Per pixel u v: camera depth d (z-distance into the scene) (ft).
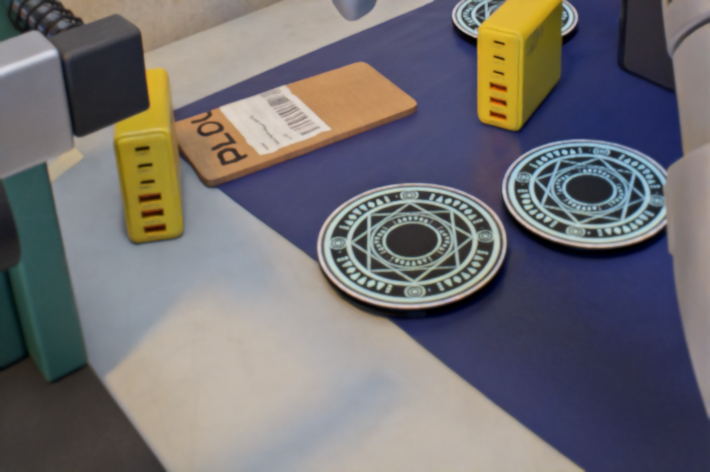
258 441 1.185
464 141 1.858
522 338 1.341
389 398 1.252
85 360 1.251
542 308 1.398
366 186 1.729
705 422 1.161
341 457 1.158
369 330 1.380
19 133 0.722
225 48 2.297
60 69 0.738
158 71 1.722
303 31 2.370
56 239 1.180
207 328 1.391
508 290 1.441
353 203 1.631
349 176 1.762
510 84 1.841
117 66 0.774
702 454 1.113
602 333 1.337
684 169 0.734
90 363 1.318
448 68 2.147
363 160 1.811
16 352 1.248
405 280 1.435
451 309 1.392
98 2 2.215
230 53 2.271
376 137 1.886
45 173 1.150
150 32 2.337
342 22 2.410
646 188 1.623
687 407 1.189
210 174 1.752
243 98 2.055
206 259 1.547
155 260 1.546
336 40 2.314
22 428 1.145
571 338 1.333
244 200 1.700
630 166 1.689
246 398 1.258
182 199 1.711
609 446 1.142
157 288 1.478
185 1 2.389
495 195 1.681
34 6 0.878
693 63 0.769
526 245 1.543
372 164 1.796
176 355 1.337
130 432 1.146
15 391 1.206
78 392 1.209
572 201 1.602
